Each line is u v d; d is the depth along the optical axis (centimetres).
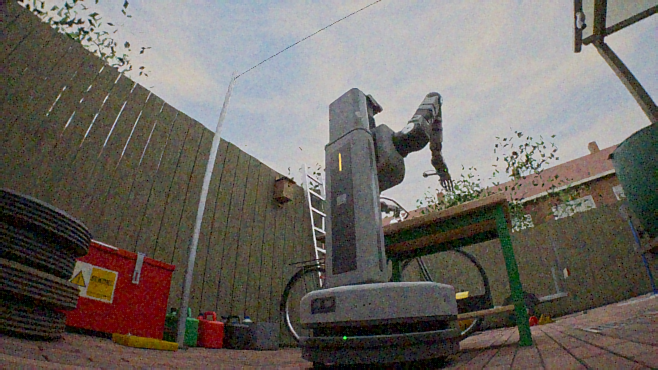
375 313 69.8
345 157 109.5
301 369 80.6
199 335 157.6
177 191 209.6
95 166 160.4
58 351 45.5
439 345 67.0
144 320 118.4
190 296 189.4
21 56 128.3
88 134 160.8
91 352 56.3
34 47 136.3
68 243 65.1
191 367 65.0
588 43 214.4
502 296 482.9
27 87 130.1
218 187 245.2
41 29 141.3
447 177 141.7
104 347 71.3
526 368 45.4
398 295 71.4
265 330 189.5
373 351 65.5
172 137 219.5
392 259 164.6
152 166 197.2
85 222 145.5
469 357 81.3
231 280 224.2
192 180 224.4
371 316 69.7
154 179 196.2
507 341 119.8
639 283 338.3
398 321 67.9
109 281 111.4
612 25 200.7
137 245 169.9
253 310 231.1
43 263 56.6
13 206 52.5
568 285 416.7
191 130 237.9
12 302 45.5
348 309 72.3
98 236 149.8
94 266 107.9
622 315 100.9
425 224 131.1
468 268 547.9
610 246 394.3
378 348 65.6
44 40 142.7
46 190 130.1
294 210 323.0
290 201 322.2
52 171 135.6
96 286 105.6
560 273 381.2
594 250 410.6
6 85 118.8
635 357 28.1
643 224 125.3
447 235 146.1
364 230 90.2
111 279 112.5
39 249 56.3
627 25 192.1
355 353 66.4
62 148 143.9
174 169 213.0
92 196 153.7
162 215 192.8
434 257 604.1
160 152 206.3
